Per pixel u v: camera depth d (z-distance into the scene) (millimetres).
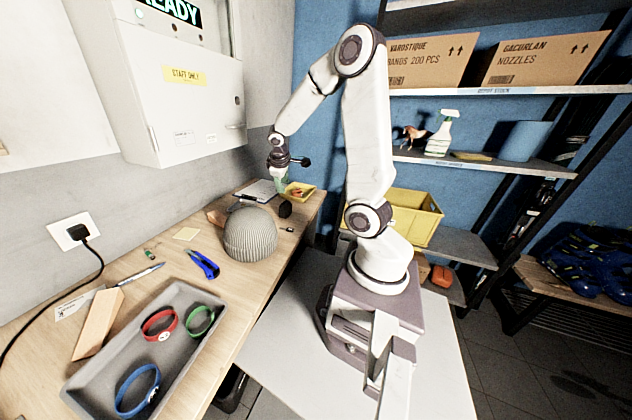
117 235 611
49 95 423
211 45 677
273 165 566
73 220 499
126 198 612
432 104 1246
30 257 450
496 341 1235
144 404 310
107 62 429
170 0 525
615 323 1338
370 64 289
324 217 1978
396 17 924
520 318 1197
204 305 457
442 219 1517
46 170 443
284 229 773
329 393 408
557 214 1222
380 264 365
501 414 942
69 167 476
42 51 401
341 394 407
